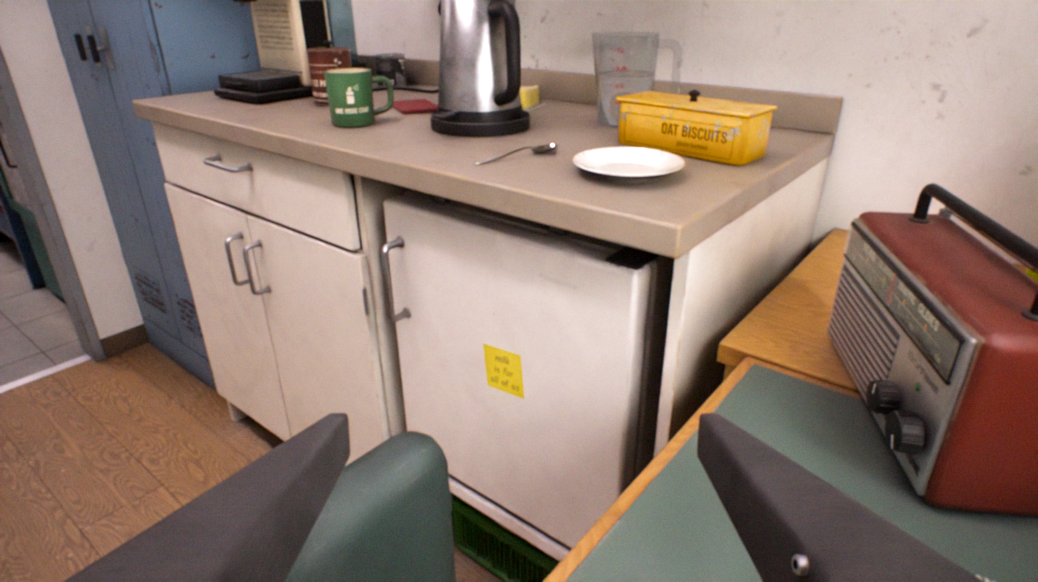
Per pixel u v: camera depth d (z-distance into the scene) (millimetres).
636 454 910
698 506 509
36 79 1776
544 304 860
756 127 843
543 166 860
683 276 705
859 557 83
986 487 479
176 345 2020
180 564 81
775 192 879
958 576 79
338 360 1241
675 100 915
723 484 120
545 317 867
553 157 906
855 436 587
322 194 1076
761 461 112
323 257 1144
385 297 1024
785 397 644
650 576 449
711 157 871
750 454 115
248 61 1607
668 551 469
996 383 442
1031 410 447
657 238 663
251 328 1453
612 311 789
